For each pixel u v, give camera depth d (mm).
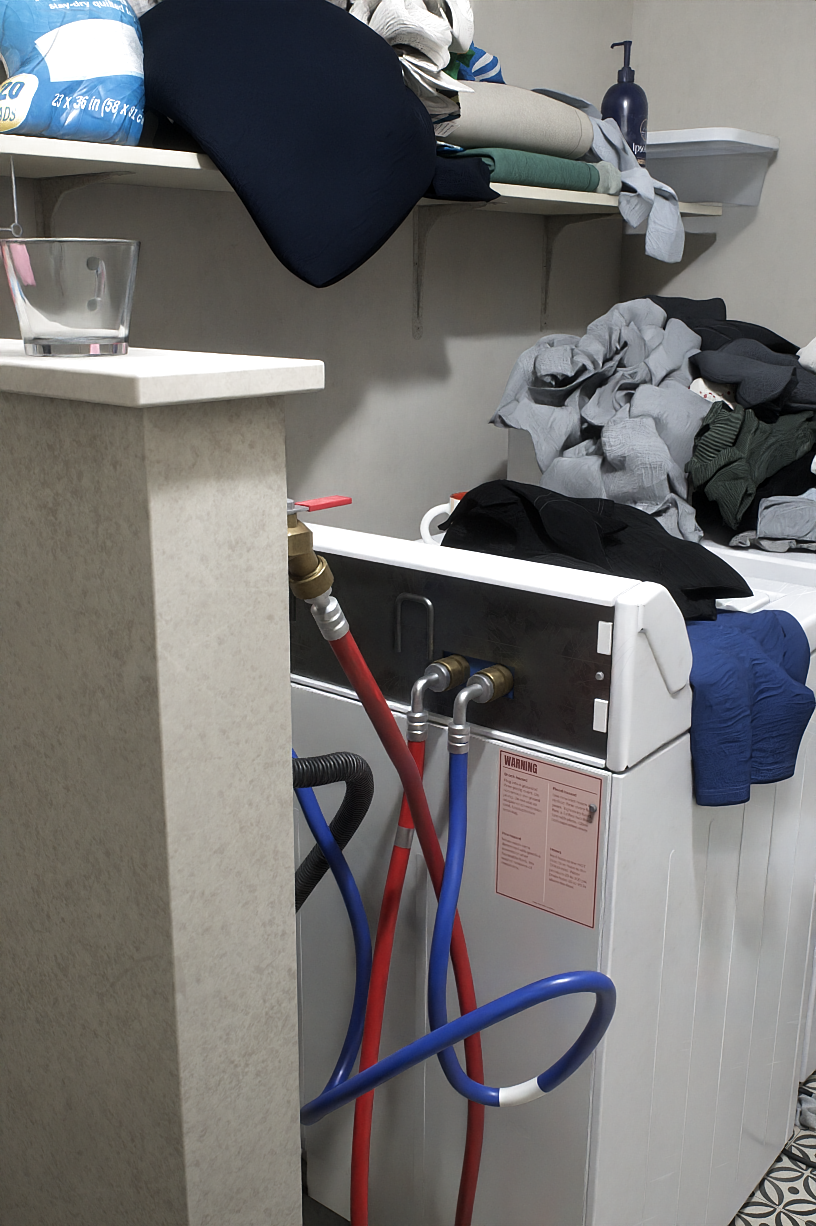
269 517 776
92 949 848
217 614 757
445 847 1352
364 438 2260
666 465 1899
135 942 808
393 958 1441
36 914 891
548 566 1251
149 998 811
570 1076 1309
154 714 741
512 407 2093
